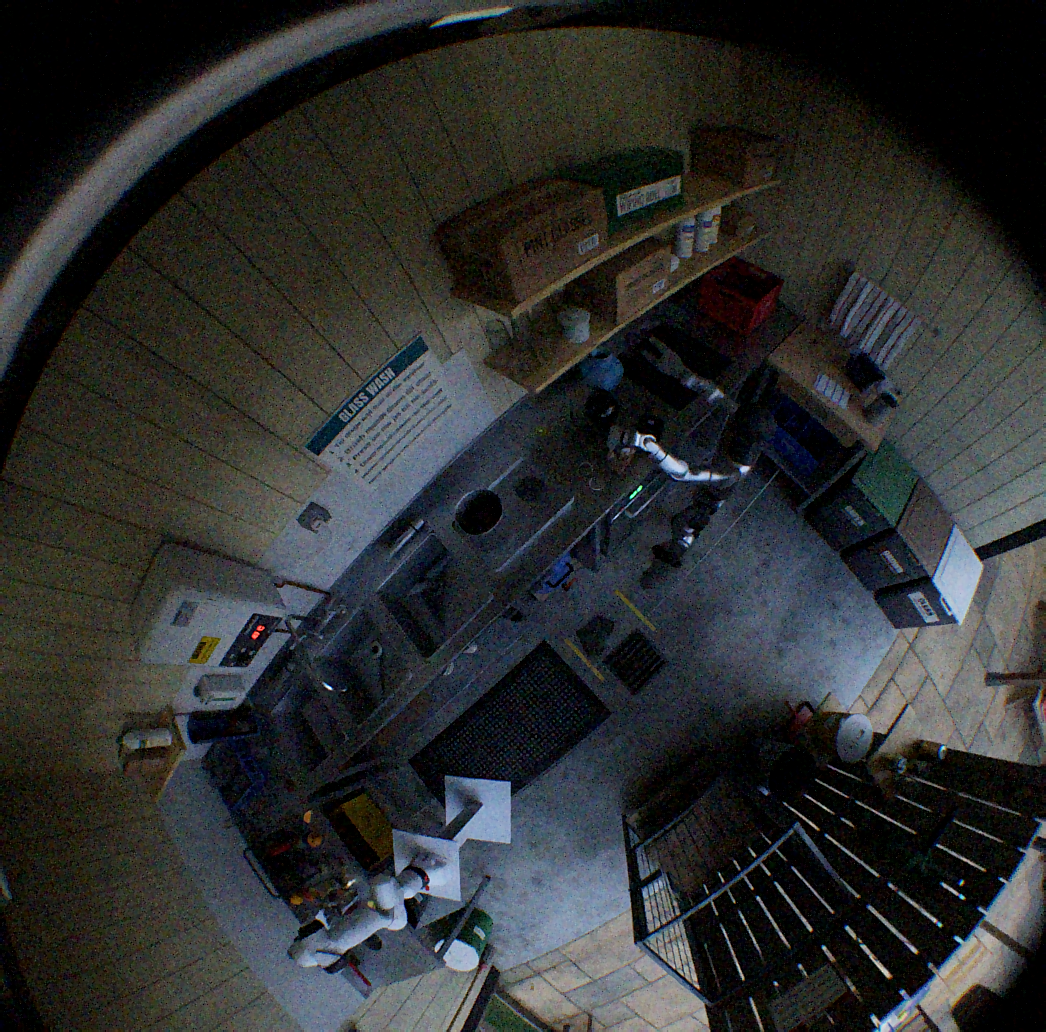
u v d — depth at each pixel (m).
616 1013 1.570
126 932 0.598
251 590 0.975
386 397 0.982
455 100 0.291
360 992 1.165
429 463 1.363
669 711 1.940
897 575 1.289
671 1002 1.478
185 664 0.864
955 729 1.191
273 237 0.418
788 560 1.839
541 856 1.994
